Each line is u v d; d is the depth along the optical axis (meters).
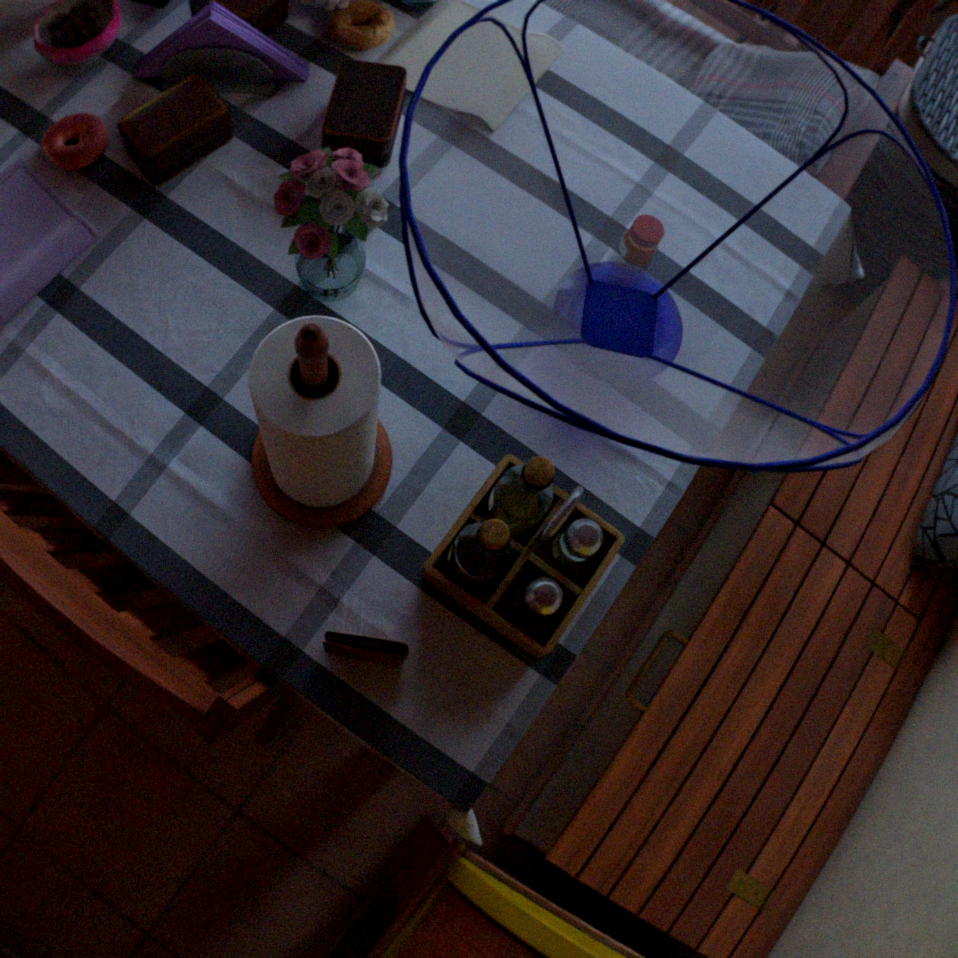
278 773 1.630
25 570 0.813
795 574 1.394
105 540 0.961
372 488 0.978
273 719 1.602
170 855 1.556
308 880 1.583
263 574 0.954
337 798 1.633
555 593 0.898
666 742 1.308
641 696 1.441
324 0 1.115
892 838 1.155
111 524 0.943
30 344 0.983
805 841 1.282
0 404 0.959
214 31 1.011
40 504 1.041
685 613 1.544
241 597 0.944
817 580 1.397
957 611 1.416
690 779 1.287
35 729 1.579
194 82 1.033
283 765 1.636
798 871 1.267
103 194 1.046
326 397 0.758
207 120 1.022
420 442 1.016
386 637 0.955
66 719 1.594
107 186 1.050
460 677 0.954
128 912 1.512
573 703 1.741
